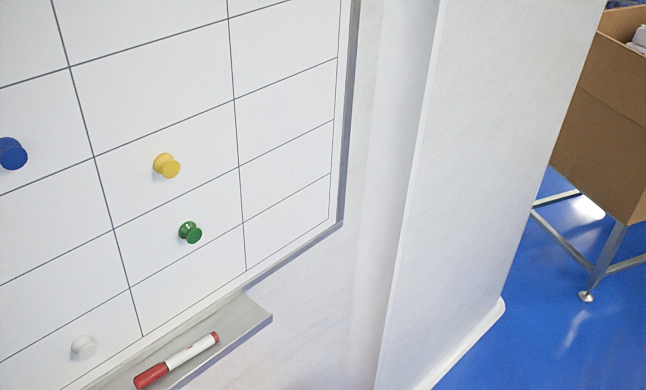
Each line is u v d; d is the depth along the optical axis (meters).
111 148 0.626
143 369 0.826
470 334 2.128
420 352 1.773
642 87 1.785
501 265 1.988
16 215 0.581
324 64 0.823
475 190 1.430
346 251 1.185
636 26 2.164
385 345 1.495
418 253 1.353
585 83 1.988
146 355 0.839
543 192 2.854
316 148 0.909
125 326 0.782
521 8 1.120
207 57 0.663
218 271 0.876
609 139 1.957
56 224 0.622
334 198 1.023
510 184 1.616
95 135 0.604
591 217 2.718
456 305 1.814
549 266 2.446
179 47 0.628
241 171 0.803
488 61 1.127
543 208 2.754
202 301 0.883
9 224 0.581
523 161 1.601
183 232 0.765
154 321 0.822
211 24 0.644
